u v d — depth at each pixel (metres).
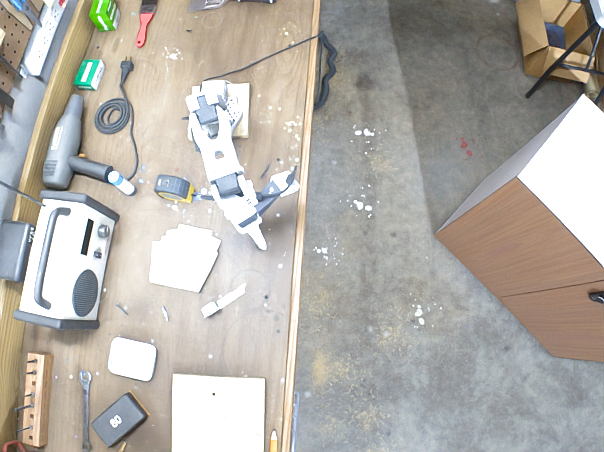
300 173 0.872
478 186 1.792
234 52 0.942
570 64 1.775
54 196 0.693
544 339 1.580
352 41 2.021
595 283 1.034
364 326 1.691
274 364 0.778
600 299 1.023
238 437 0.729
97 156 0.878
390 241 1.776
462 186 1.840
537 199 1.006
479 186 1.759
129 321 0.793
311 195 1.822
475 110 1.936
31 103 0.816
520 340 1.676
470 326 1.691
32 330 0.783
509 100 1.955
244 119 0.882
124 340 0.769
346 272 1.743
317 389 1.627
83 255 0.714
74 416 0.743
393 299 1.718
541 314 1.448
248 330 0.793
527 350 1.665
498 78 1.986
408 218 1.801
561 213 0.973
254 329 0.794
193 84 0.921
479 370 1.646
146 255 0.826
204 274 0.800
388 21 2.058
